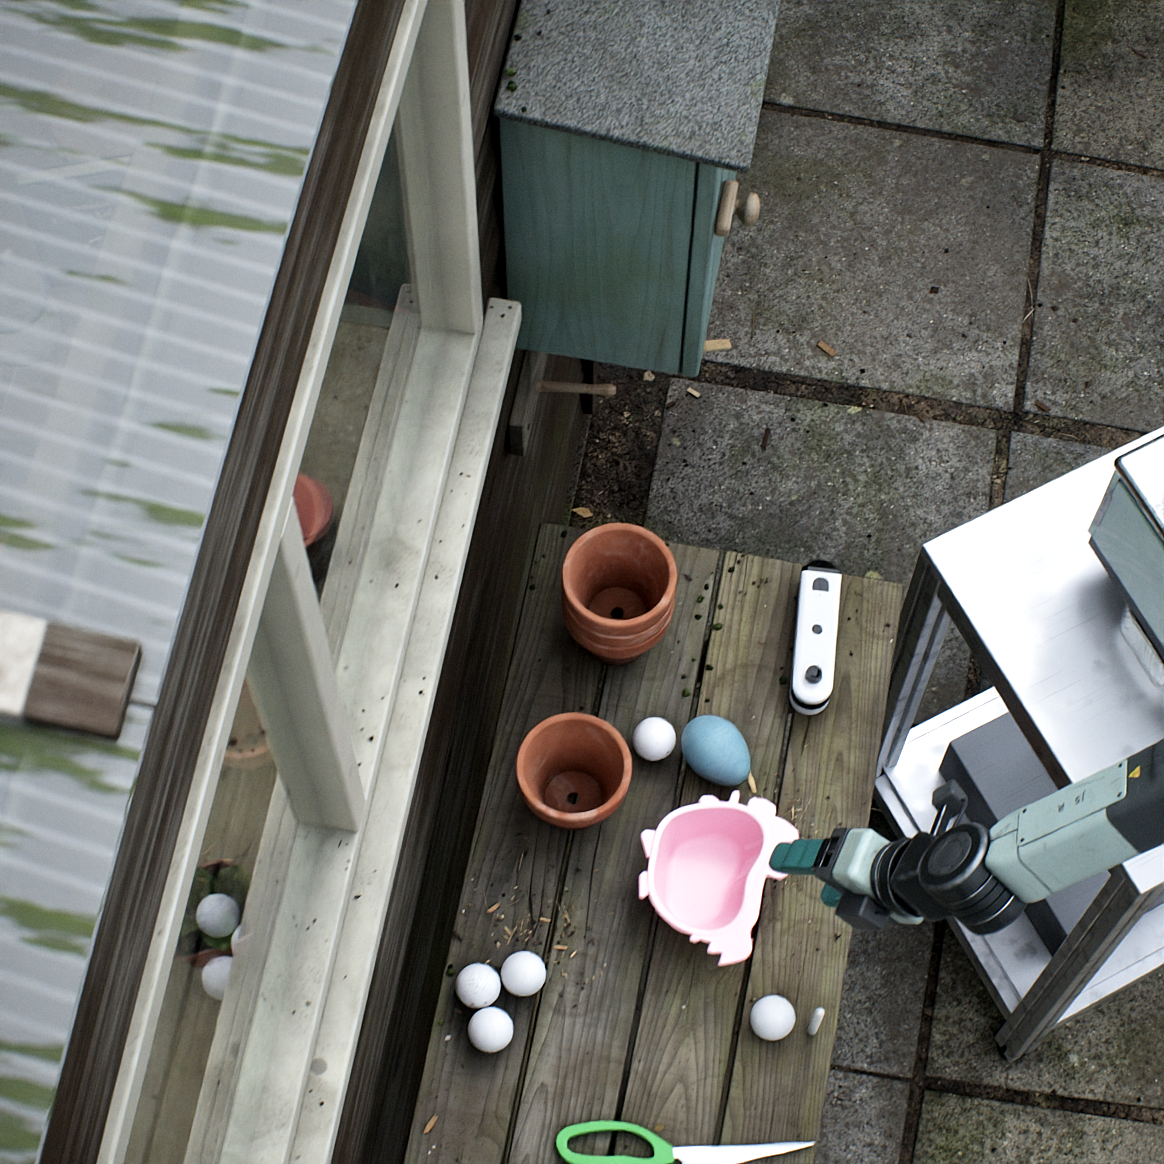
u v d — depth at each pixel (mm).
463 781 2679
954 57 3706
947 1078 3046
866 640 2452
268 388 1320
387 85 1506
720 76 1993
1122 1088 3034
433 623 2026
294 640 1554
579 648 2449
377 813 1956
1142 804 1858
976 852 1950
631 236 2137
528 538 2935
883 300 3522
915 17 3738
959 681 3271
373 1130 2394
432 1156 2233
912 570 3341
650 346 2309
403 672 2007
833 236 3568
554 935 2325
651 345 2307
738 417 3441
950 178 3612
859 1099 3032
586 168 2051
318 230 1373
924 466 3408
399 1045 2523
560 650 2448
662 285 2203
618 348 2324
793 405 3449
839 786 2387
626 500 3389
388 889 1937
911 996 3090
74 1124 1150
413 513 2035
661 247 2144
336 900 1894
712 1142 2240
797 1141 2238
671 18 2011
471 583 2418
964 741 2968
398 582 2008
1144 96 3679
